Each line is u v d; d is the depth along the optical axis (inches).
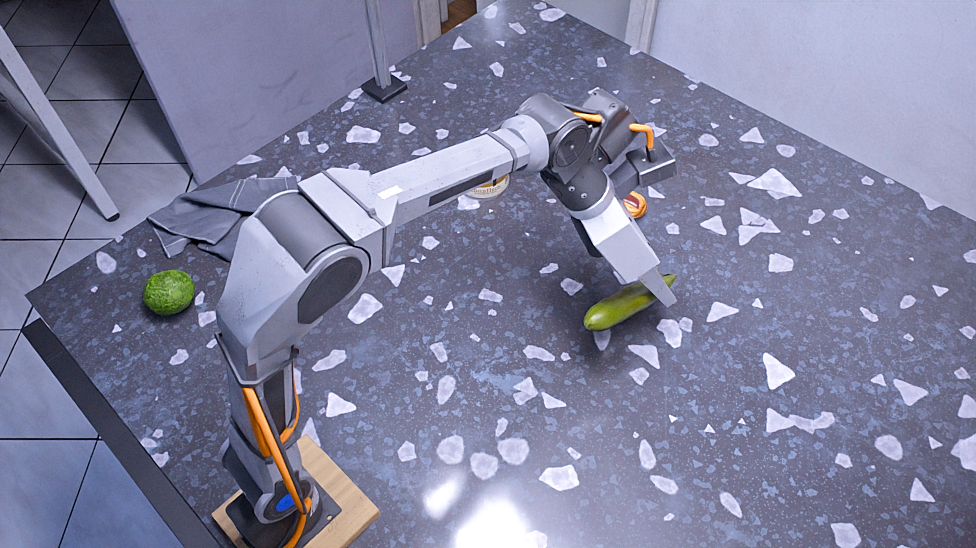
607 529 32.62
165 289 38.45
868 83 55.00
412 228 43.67
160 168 89.62
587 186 30.10
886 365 37.32
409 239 43.15
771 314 39.36
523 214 44.14
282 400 24.83
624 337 38.69
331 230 21.72
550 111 27.16
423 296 40.61
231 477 34.49
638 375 37.29
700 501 33.29
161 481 34.57
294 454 26.94
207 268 42.17
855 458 34.35
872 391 36.44
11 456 67.11
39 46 105.51
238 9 75.86
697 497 33.40
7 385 71.65
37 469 66.28
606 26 86.09
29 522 63.35
